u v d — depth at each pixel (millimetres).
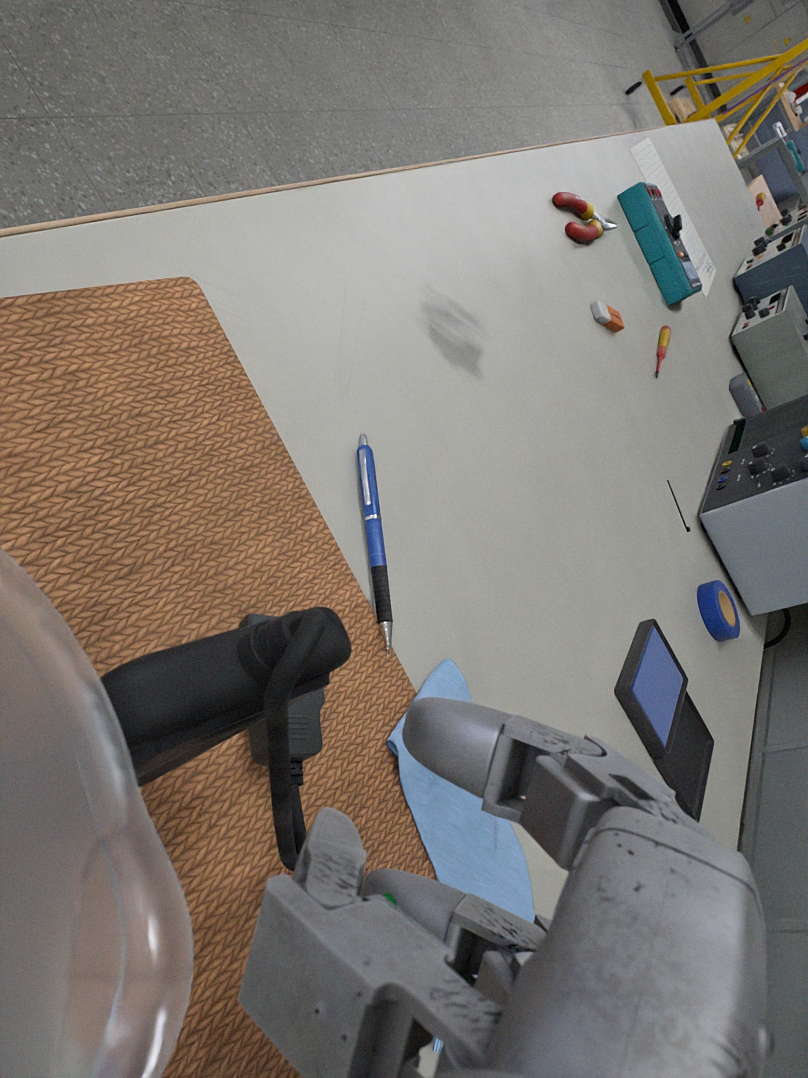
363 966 141
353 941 148
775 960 673
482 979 208
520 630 559
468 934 224
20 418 318
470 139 3115
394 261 598
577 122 4440
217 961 305
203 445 387
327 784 375
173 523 358
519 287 768
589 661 622
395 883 233
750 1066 117
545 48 4447
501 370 676
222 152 1875
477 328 668
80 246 374
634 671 643
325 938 147
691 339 1226
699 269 1447
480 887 430
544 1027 116
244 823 334
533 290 793
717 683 818
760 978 133
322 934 148
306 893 160
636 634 698
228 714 202
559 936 132
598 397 832
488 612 536
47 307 345
